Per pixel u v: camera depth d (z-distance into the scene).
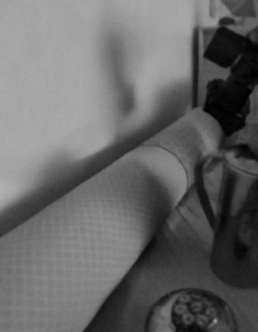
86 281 0.253
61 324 0.213
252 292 0.330
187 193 0.596
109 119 0.556
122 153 0.636
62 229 0.279
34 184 0.392
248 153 0.302
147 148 0.504
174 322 0.239
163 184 0.431
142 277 0.373
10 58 0.307
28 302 0.200
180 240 0.451
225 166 0.311
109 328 0.292
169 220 0.502
